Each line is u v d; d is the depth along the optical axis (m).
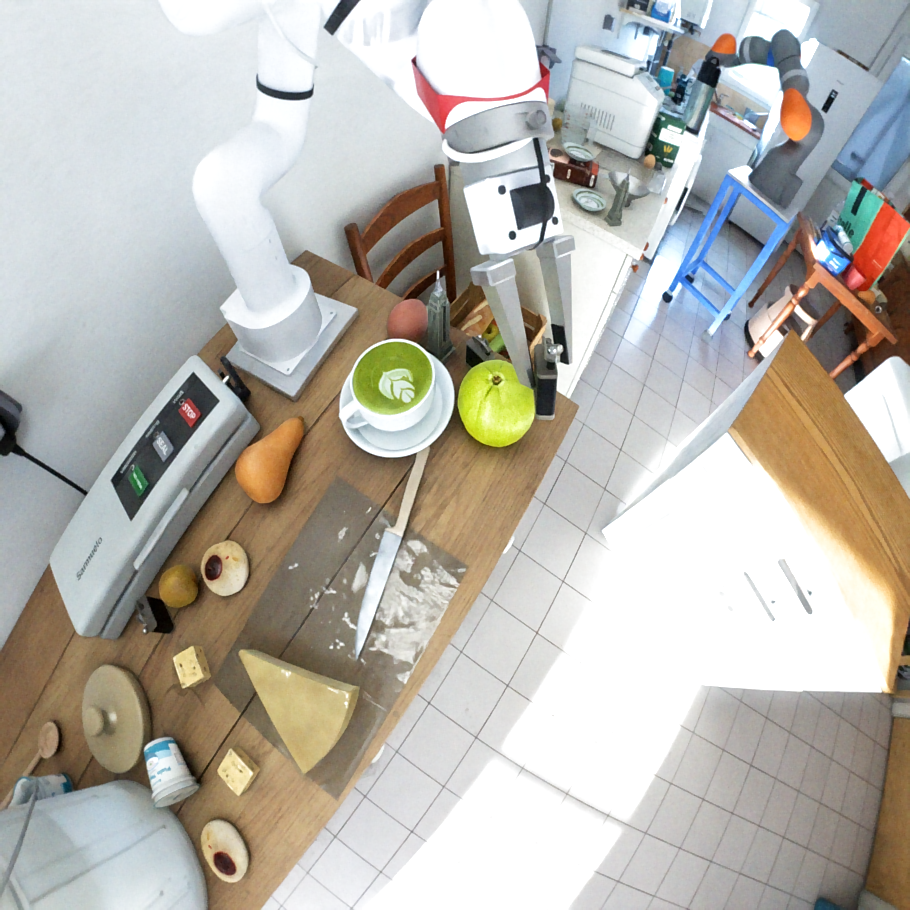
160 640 0.338
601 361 1.673
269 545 0.399
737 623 0.800
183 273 0.432
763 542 0.641
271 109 0.293
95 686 0.276
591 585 1.242
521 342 0.256
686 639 1.080
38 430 0.296
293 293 0.446
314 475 0.438
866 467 0.593
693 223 2.399
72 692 0.281
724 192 1.221
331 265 0.607
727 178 1.167
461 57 0.143
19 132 0.145
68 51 0.143
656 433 1.515
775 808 0.786
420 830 0.874
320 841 0.828
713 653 0.948
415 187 0.768
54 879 0.094
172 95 0.265
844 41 1.067
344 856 0.811
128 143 0.255
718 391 1.639
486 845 0.853
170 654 0.330
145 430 0.366
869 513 0.537
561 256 0.243
